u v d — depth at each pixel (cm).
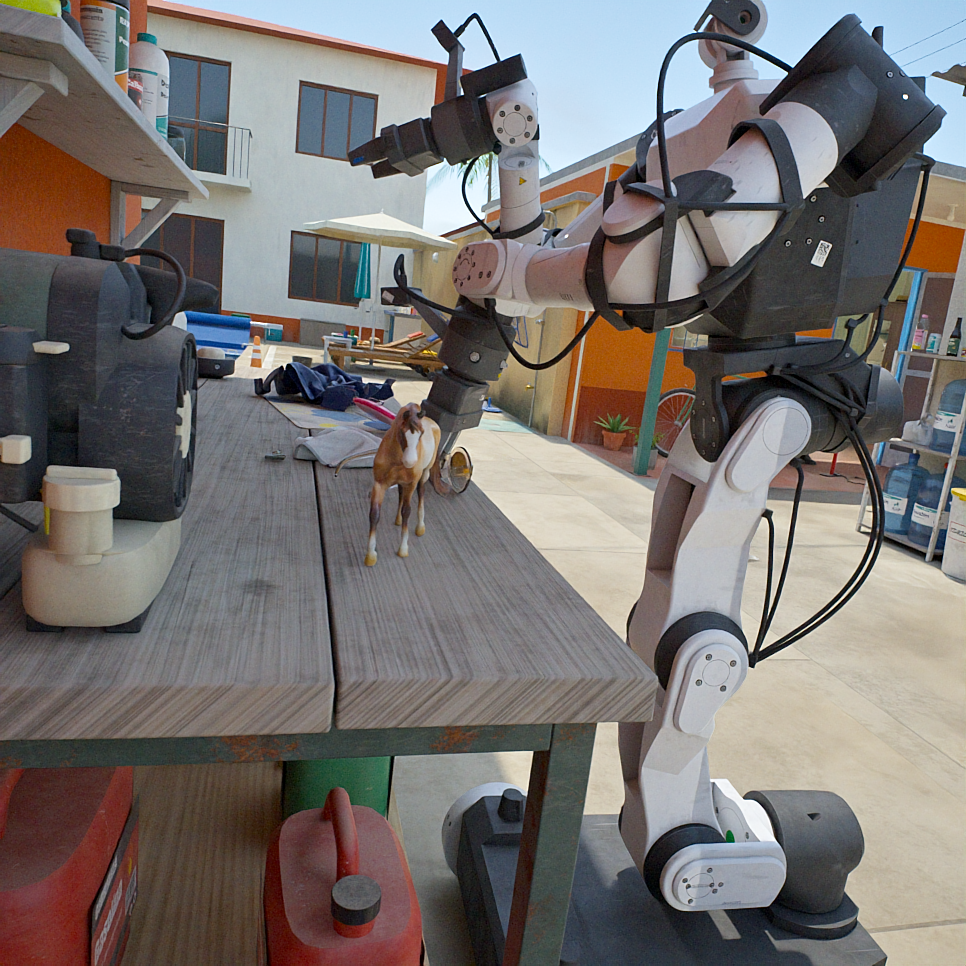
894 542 487.1
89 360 49.9
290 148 1607.9
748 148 76.2
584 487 539.9
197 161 1495.6
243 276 1641.9
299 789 107.9
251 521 79.5
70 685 44.7
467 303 99.6
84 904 74.3
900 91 78.3
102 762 48.8
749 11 94.1
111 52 116.9
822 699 253.1
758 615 324.5
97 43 115.9
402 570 70.1
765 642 295.8
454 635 57.4
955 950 150.1
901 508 480.2
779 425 104.5
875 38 90.4
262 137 1590.8
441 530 84.3
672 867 117.6
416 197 1689.0
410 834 165.0
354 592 63.5
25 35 71.3
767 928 126.3
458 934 140.0
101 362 50.3
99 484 46.7
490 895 124.2
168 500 54.2
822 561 421.8
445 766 190.5
